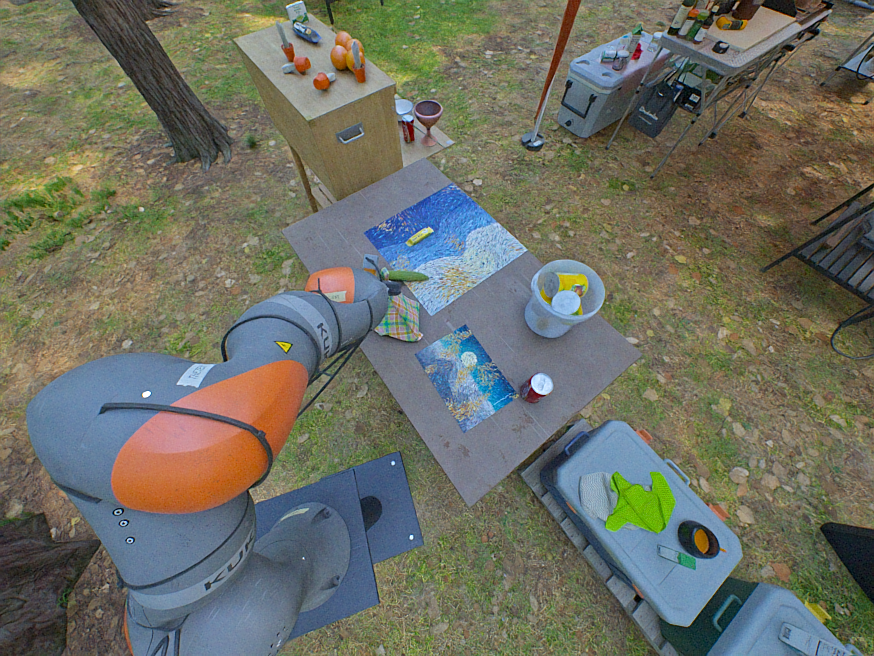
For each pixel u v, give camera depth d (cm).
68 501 160.8
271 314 41.0
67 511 158.8
